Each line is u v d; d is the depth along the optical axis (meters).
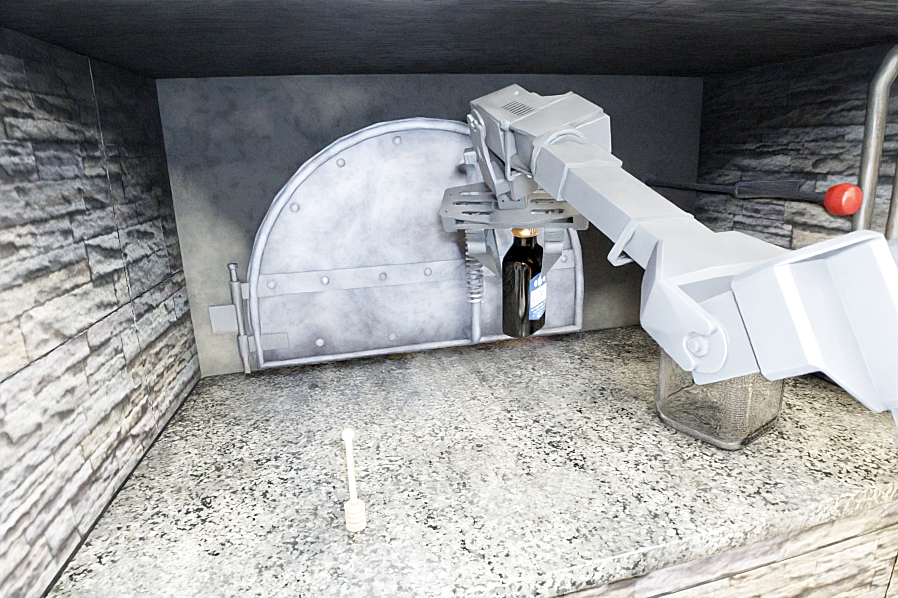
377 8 0.479
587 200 0.329
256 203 0.875
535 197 0.537
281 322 0.924
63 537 0.485
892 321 0.170
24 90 0.472
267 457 0.665
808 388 0.790
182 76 0.786
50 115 0.514
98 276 0.595
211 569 0.478
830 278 0.187
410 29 0.567
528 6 0.490
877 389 0.177
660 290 0.237
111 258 0.628
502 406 0.780
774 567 0.593
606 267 1.063
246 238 0.885
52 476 0.479
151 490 0.600
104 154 0.625
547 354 0.973
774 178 0.875
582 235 1.033
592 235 1.038
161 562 0.487
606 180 0.334
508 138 0.406
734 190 0.803
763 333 0.191
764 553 0.582
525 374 0.889
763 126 0.884
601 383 0.843
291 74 0.830
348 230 0.910
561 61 0.804
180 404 0.841
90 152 0.591
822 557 0.612
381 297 0.947
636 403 0.771
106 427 0.587
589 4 0.487
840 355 0.177
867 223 0.678
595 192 0.321
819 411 0.720
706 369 0.222
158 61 0.660
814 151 0.794
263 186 0.872
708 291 0.249
